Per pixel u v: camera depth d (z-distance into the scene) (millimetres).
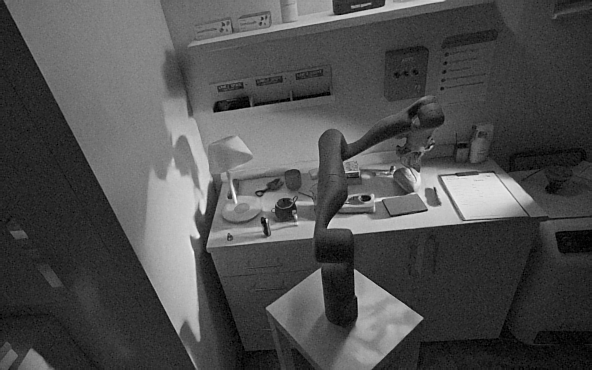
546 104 1520
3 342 996
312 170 1694
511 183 1426
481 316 1624
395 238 1375
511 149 1650
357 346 972
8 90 709
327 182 1015
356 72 1482
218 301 1688
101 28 921
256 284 1573
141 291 1061
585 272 1346
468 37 1381
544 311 1502
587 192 1450
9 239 890
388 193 1512
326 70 1475
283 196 1630
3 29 643
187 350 1248
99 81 884
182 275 1280
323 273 952
